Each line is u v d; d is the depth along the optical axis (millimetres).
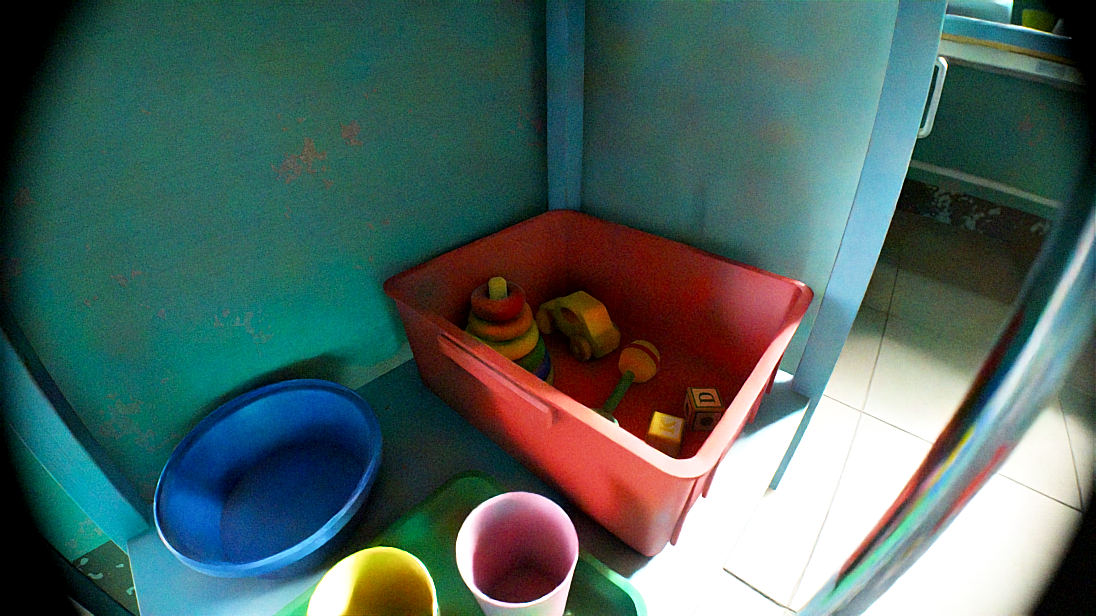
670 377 505
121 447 333
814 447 619
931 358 786
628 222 685
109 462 300
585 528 349
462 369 392
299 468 390
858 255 383
